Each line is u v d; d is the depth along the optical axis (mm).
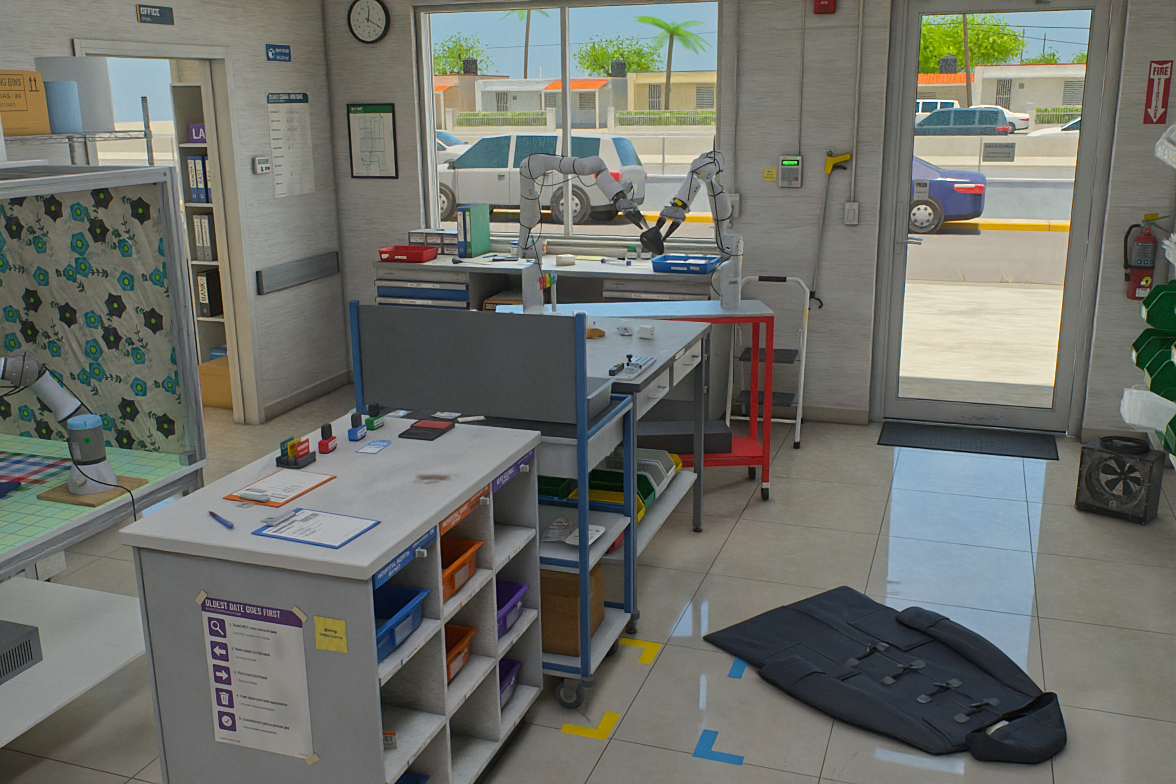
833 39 5821
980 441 5935
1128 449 4788
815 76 5897
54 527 2897
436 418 3360
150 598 2485
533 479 3127
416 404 3276
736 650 3713
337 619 2320
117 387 3491
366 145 6886
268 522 2440
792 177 6037
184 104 6980
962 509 4991
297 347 6768
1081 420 5974
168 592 2462
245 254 6199
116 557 4592
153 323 3378
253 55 6154
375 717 2352
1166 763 3095
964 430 6130
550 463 3201
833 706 3326
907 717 3254
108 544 4728
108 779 3088
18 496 3129
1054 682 3525
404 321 3219
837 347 6219
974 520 4861
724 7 5966
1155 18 5310
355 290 7181
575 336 3049
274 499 2603
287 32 6435
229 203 6128
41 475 3300
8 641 3157
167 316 3352
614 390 3654
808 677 3463
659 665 3664
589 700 3458
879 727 3229
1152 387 4585
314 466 2847
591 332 4288
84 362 3513
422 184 6876
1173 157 4455
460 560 2736
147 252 3318
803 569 4386
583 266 6115
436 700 2673
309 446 2879
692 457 5066
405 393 3279
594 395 3274
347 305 7230
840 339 6202
